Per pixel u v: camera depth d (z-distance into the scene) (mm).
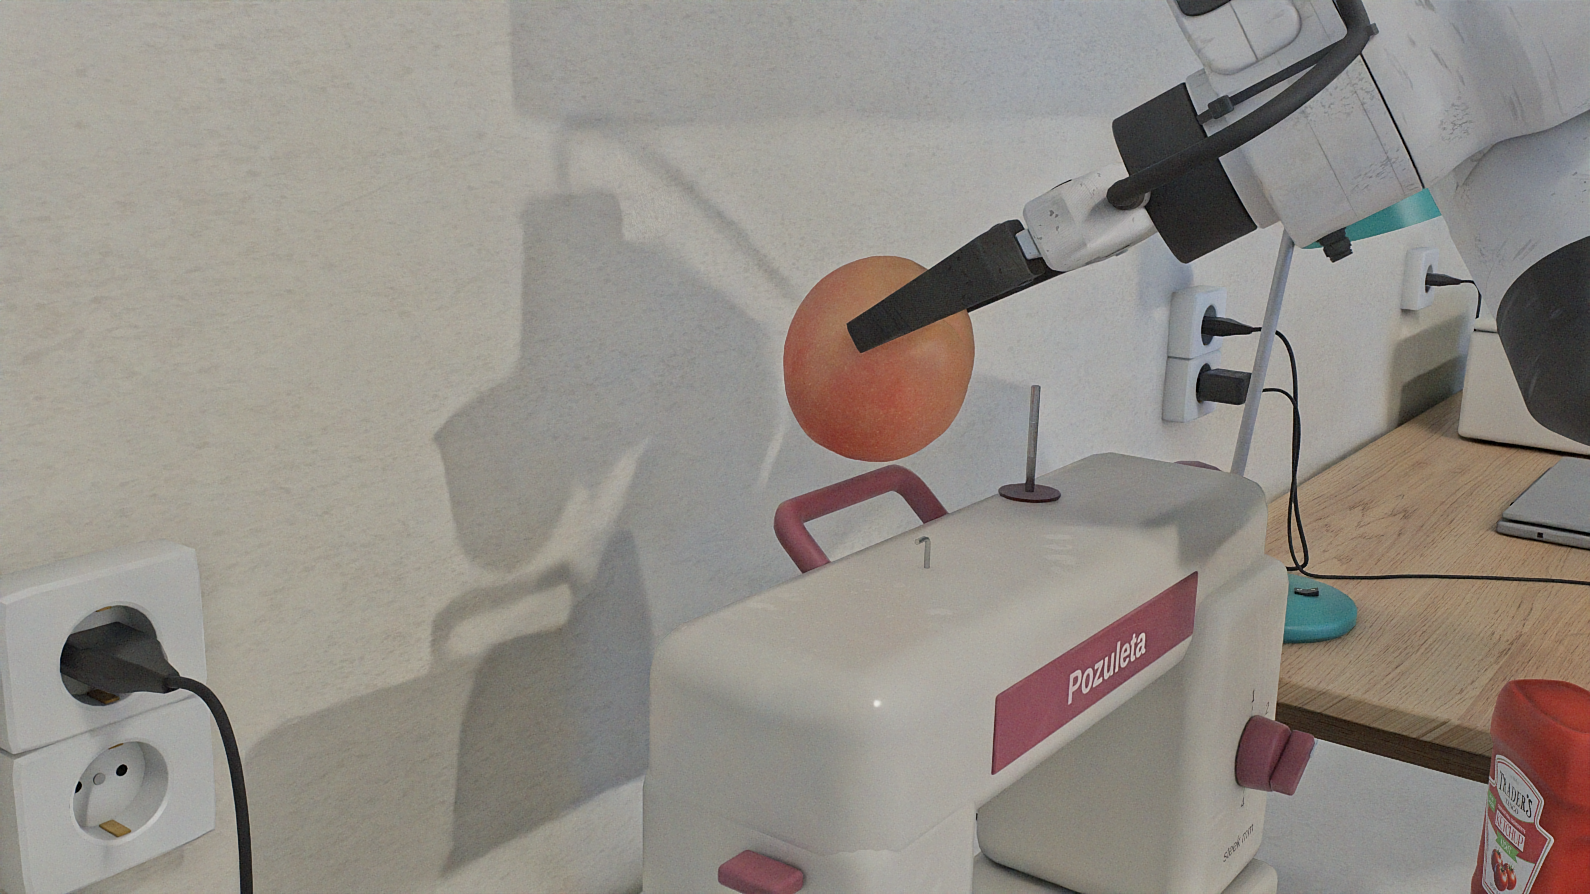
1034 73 1133
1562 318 507
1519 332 529
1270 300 1265
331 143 645
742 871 474
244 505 638
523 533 775
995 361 1154
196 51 589
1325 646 1250
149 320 591
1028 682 530
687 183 835
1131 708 683
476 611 757
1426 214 1174
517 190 735
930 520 658
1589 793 710
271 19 613
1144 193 489
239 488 635
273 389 641
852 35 938
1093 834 707
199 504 621
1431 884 898
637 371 826
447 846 766
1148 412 1411
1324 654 1233
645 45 791
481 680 767
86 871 579
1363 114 500
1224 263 1508
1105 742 695
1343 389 1908
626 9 775
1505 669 1209
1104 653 581
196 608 600
